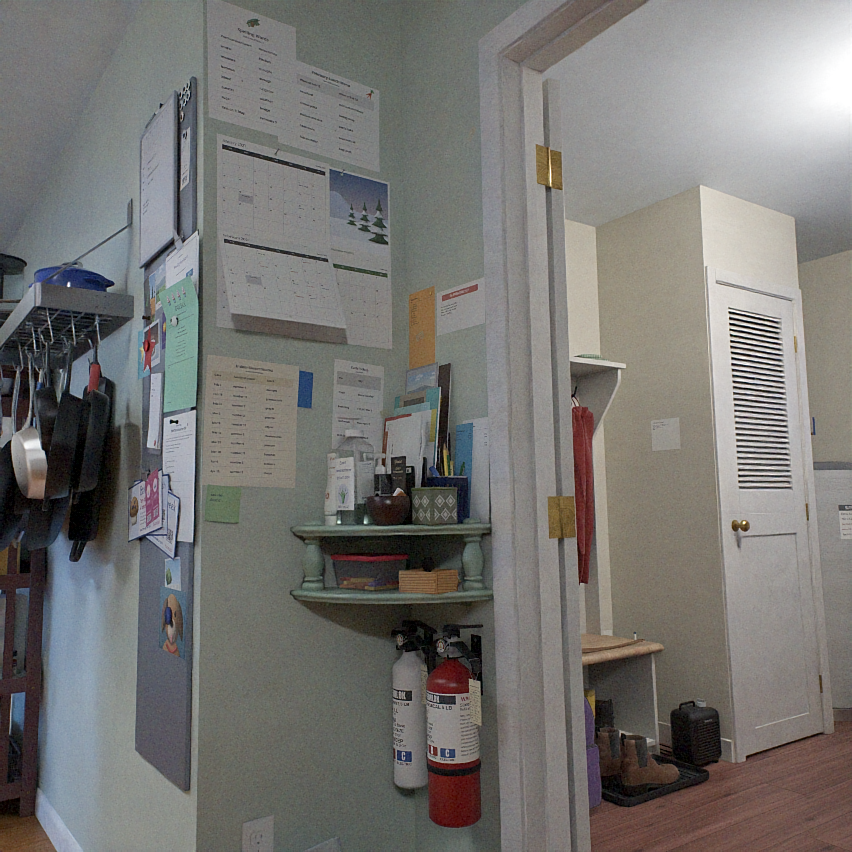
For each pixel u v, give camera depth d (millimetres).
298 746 1722
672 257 3561
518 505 1636
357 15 1998
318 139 1896
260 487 1726
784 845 2450
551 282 1776
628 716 3417
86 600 2426
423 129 1969
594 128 2926
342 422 1860
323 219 1875
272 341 1776
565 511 1714
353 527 1640
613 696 3488
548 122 1806
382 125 2011
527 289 1704
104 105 2491
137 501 1962
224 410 1694
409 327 1982
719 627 3291
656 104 2766
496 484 1658
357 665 1823
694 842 2471
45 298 2006
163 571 1793
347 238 1915
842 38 2417
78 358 2669
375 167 1985
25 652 3219
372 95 2001
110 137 2415
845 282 4425
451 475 1760
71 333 2484
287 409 1779
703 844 2457
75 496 1987
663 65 2526
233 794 1631
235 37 1795
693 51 2455
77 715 2444
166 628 1754
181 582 1690
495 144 1713
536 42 1685
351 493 1684
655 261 3637
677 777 2962
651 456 3607
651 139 3026
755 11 2271
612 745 2966
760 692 3380
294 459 1779
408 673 1779
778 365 3748
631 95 2702
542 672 1619
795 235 4151
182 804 1653
